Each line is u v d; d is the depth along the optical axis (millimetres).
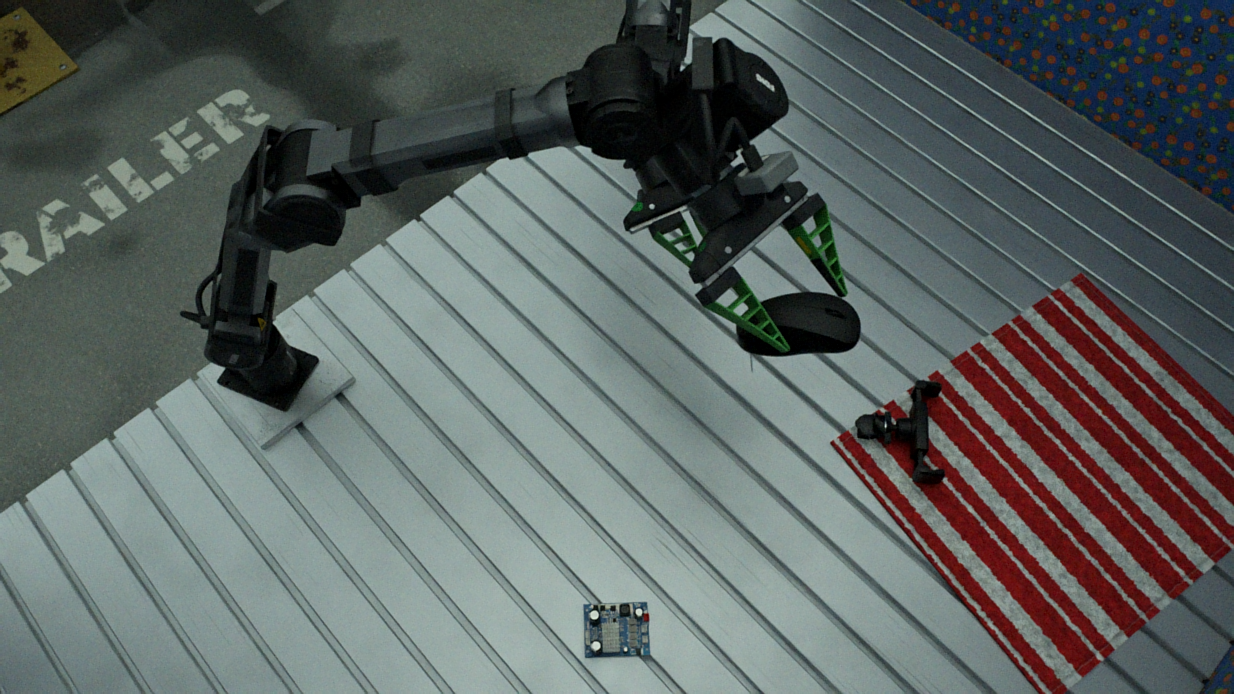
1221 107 1094
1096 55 1179
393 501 994
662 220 920
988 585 940
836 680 900
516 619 932
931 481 980
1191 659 905
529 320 1104
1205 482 991
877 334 1089
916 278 1129
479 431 1034
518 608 938
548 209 1183
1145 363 1063
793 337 736
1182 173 1191
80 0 2671
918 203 1183
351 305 1116
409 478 1020
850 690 896
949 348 1079
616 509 988
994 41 1286
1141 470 998
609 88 639
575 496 995
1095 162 1224
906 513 978
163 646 921
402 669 909
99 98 2478
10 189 2328
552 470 1010
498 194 1196
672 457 1017
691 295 1119
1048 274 1129
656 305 1112
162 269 2201
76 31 2607
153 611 939
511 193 1202
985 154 1222
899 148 1228
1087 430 1022
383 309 1127
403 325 1115
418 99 2460
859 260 1141
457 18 2610
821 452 1017
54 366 2075
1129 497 984
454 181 2322
